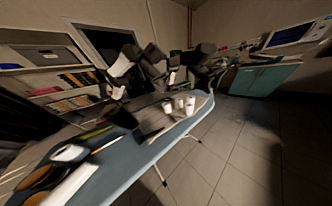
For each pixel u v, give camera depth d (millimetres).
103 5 933
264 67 1174
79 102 998
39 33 637
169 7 1390
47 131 649
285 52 1248
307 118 939
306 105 1143
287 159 624
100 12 942
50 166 173
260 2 1152
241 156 694
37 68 685
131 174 170
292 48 1187
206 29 1778
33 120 618
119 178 167
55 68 780
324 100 1177
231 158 693
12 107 574
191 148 836
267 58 1409
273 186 512
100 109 1407
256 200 474
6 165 387
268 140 782
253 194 496
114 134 302
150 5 1210
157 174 674
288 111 1093
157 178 649
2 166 376
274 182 527
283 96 1456
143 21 1244
